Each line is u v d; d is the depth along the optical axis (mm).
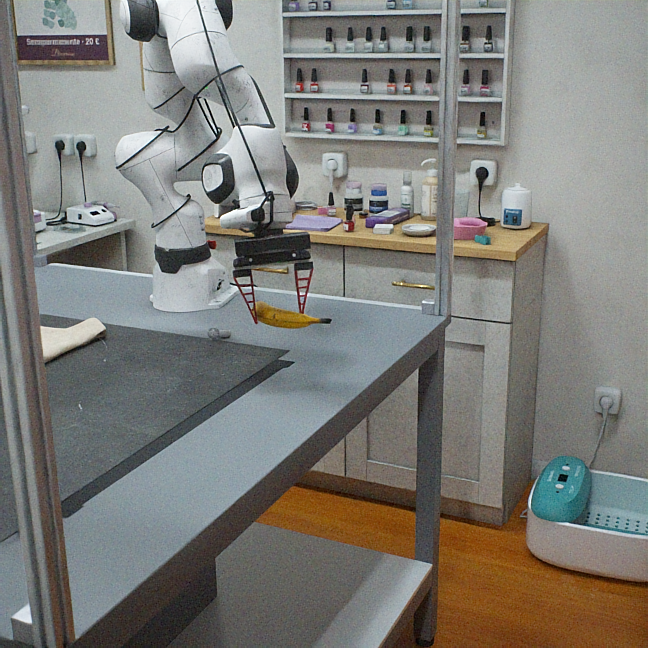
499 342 2567
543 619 2344
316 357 1767
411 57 2789
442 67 1854
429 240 2587
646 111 2605
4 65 776
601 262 2777
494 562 2594
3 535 1156
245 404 1551
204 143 1967
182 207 2009
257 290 2222
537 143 2759
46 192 3617
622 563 2455
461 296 2576
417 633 2242
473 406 2665
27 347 842
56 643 931
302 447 1407
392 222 2778
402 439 2797
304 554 2213
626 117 2632
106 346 1839
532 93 2724
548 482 2617
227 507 1220
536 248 2712
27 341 851
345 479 2977
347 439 2872
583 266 2804
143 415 1509
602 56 2613
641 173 2657
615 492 2769
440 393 2058
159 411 1524
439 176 1920
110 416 1507
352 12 2828
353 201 2937
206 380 1655
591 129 2682
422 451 2093
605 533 2448
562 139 2725
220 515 1203
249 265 1595
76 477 1303
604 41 2600
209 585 2015
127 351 1809
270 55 3047
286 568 2156
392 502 2925
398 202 3001
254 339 1873
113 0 3243
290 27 2983
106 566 1089
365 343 1841
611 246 2751
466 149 2856
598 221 2747
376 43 2877
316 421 1481
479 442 2689
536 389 2980
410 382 2730
